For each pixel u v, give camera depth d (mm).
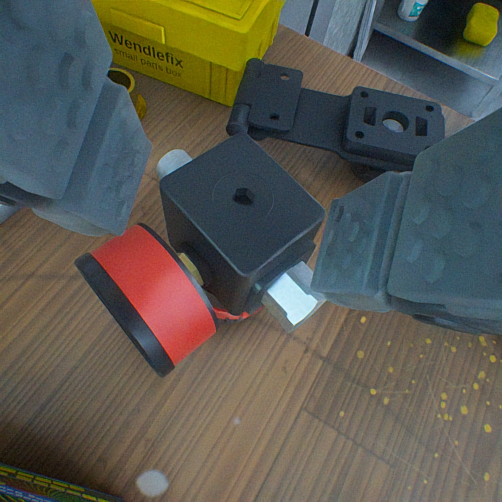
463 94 1737
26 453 162
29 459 161
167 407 176
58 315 188
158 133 243
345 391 188
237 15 208
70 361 179
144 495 160
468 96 1735
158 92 258
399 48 1827
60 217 50
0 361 176
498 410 193
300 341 196
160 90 259
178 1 209
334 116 220
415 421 186
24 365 176
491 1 1730
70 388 174
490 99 1560
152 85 260
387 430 182
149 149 69
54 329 185
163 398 177
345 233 63
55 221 57
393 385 192
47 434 166
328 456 175
